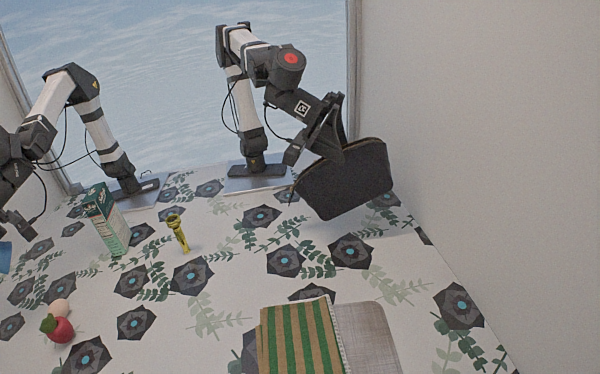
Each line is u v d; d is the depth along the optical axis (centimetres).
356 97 87.0
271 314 46.5
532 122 27.6
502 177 34.5
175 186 89.9
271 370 37.9
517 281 33.2
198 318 48.2
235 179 86.9
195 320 47.8
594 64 18.0
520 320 32.6
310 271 55.0
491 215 37.8
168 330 46.3
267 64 46.8
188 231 69.5
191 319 48.1
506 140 32.6
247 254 60.8
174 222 56.2
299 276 54.3
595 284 21.0
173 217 58.7
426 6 42.7
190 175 95.2
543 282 28.5
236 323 46.8
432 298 46.2
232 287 53.6
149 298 52.6
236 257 60.3
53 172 87.4
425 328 41.7
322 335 41.5
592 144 20.2
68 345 43.6
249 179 86.0
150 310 50.2
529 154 29.0
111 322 48.1
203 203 79.5
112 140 74.6
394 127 67.1
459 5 34.7
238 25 62.1
